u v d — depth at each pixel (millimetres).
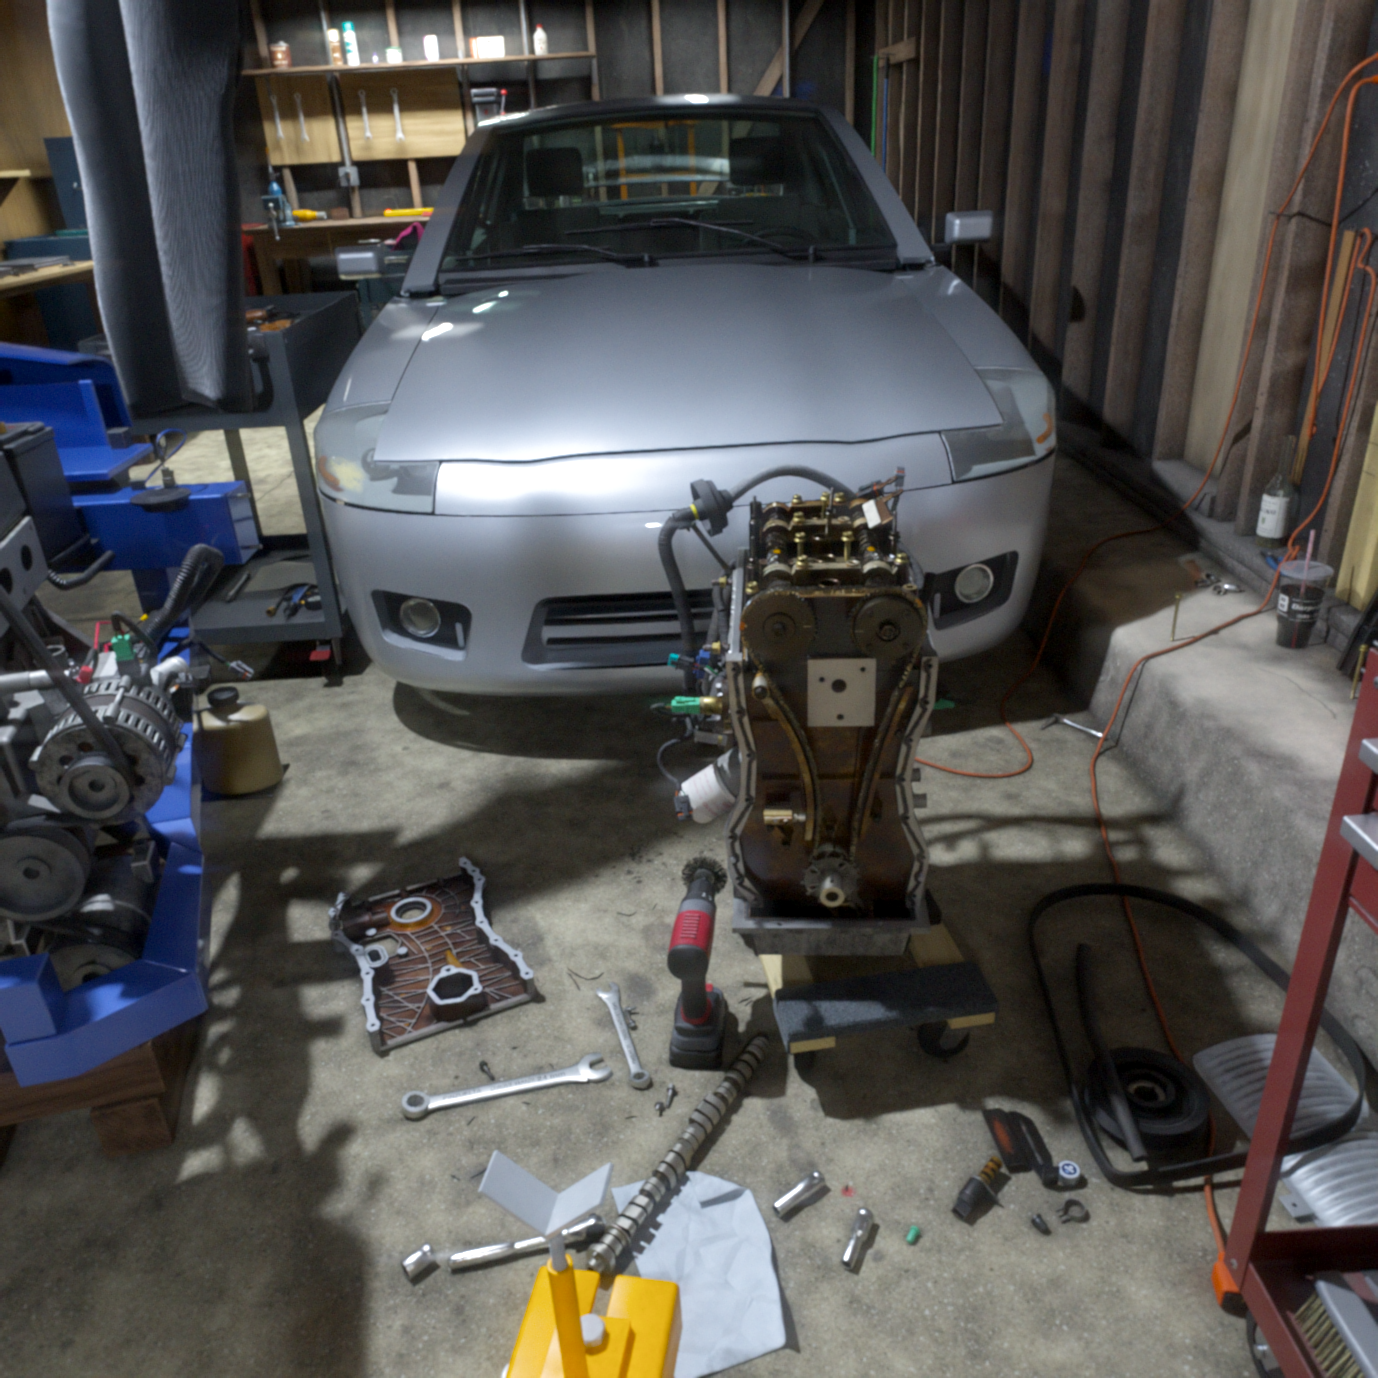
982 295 5024
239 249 1607
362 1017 1808
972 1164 1493
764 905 1776
